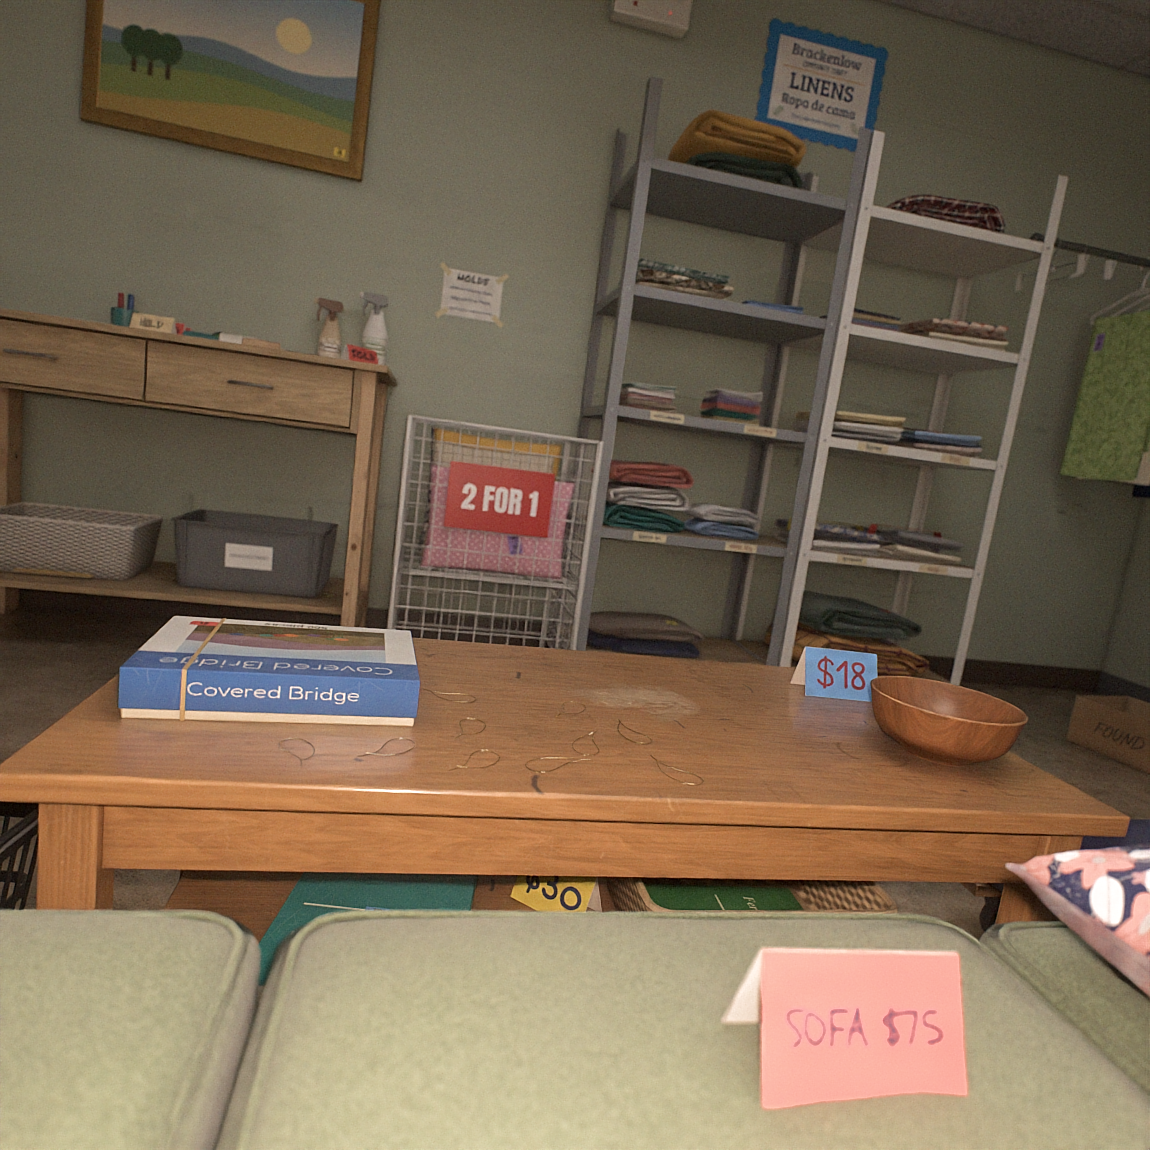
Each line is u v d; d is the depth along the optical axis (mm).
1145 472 2760
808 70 2695
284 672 740
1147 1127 390
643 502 2478
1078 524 3232
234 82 2362
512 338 2668
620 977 447
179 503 2560
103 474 2502
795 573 2566
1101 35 2730
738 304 2371
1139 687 3198
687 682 1075
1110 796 2114
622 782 712
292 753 680
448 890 985
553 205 2617
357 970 432
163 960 426
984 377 3032
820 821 723
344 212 2500
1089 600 3310
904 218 2423
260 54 2362
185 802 609
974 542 3154
